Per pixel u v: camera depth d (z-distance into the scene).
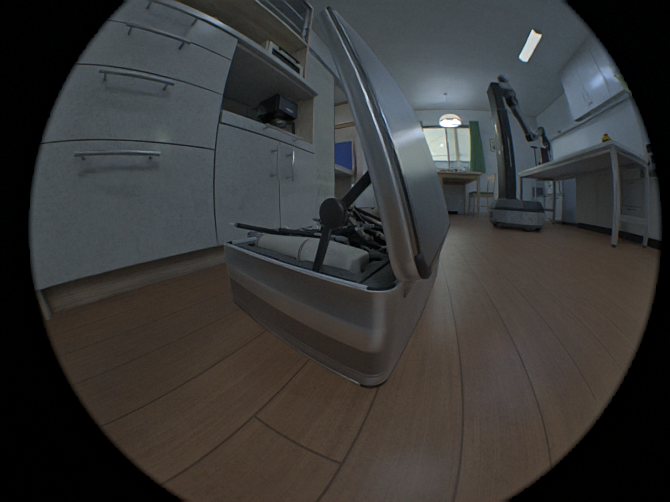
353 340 0.145
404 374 0.161
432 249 0.143
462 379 0.134
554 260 0.403
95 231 0.149
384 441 0.083
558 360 0.088
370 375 0.143
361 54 0.126
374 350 0.137
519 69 1.264
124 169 0.208
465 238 0.912
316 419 0.108
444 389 0.128
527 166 2.615
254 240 0.355
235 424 0.085
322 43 1.581
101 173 0.151
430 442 0.073
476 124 2.888
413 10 0.975
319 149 1.844
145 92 0.195
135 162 0.232
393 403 0.124
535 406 0.057
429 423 0.093
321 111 1.809
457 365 0.157
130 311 0.181
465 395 0.112
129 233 0.237
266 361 0.179
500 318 0.221
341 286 0.145
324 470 0.057
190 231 0.401
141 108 0.204
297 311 0.184
